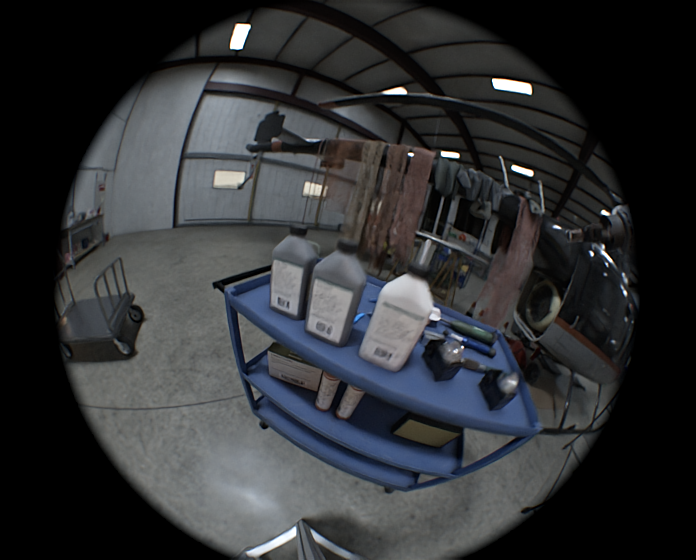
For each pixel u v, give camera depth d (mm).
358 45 1807
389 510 389
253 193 5285
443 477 322
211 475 349
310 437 650
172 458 290
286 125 4555
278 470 543
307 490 475
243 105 3191
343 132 5903
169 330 1045
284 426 667
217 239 3601
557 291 977
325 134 5572
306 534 139
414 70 2400
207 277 2017
